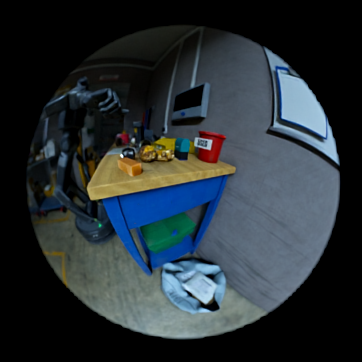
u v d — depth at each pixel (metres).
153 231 0.545
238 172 0.432
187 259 0.763
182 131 0.736
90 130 2.065
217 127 0.476
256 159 0.345
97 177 0.165
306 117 0.089
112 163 0.256
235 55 0.173
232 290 0.424
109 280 0.372
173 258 0.615
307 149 0.139
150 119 1.338
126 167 0.196
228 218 0.511
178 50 0.461
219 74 0.331
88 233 0.522
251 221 0.391
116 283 0.377
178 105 0.644
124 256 0.651
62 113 0.171
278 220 0.272
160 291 0.434
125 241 0.254
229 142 0.441
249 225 0.400
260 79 0.180
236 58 0.185
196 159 0.434
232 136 0.419
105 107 0.147
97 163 2.623
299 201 0.191
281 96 0.140
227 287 0.465
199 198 0.399
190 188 0.336
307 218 0.147
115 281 0.390
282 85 0.104
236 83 0.288
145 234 0.512
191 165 0.329
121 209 0.216
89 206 0.676
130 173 0.193
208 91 0.431
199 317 0.213
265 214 0.329
